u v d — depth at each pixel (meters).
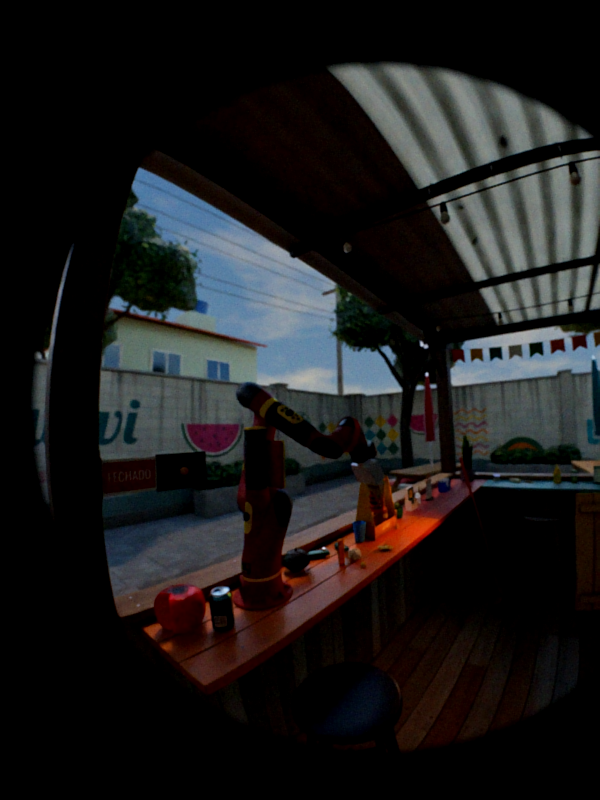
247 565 0.975
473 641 1.960
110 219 0.771
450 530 3.258
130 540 4.000
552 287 2.628
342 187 1.523
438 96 1.015
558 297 2.843
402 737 1.208
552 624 2.032
